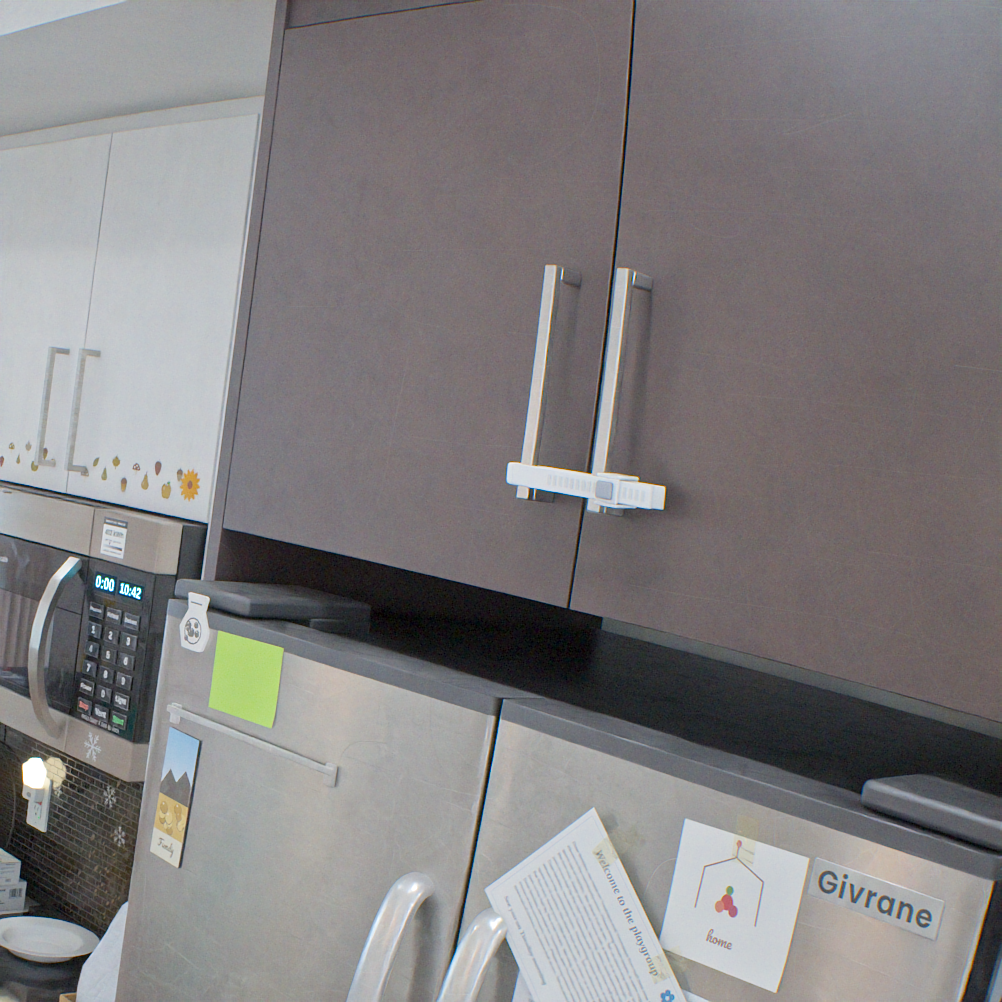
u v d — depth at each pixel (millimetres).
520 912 1158
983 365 889
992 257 873
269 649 1417
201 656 1506
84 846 3031
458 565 1319
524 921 1155
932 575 934
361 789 1318
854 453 984
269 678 1417
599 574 1188
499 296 1267
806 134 993
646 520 1147
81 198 2443
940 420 922
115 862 2942
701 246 1086
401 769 1279
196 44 1833
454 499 1321
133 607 2198
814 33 973
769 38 1008
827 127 976
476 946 1169
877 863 902
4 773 3250
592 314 1183
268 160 1518
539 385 1190
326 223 1448
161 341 2265
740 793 995
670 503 1127
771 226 1029
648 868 1062
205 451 2180
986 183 869
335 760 1345
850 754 1210
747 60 1029
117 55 1949
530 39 1214
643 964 1057
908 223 928
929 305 921
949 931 856
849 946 918
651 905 1059
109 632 2244
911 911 879
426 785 1256
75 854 3058
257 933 1433
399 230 1365
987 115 859
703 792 1022
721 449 1084
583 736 1116
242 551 1618
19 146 2647
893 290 945
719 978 1006
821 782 1062
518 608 1888
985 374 888
